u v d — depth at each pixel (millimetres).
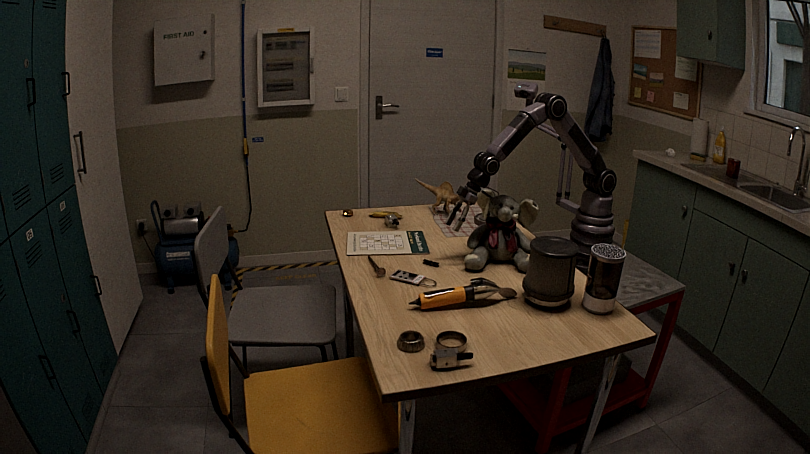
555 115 1349
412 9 2730
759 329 1604
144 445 1483
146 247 2821
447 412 1818
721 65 2147
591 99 3131
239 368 1275
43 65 1188
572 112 3242
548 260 1127
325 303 1736
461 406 1852
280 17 2555
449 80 2952
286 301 1738
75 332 1411
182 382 1888
